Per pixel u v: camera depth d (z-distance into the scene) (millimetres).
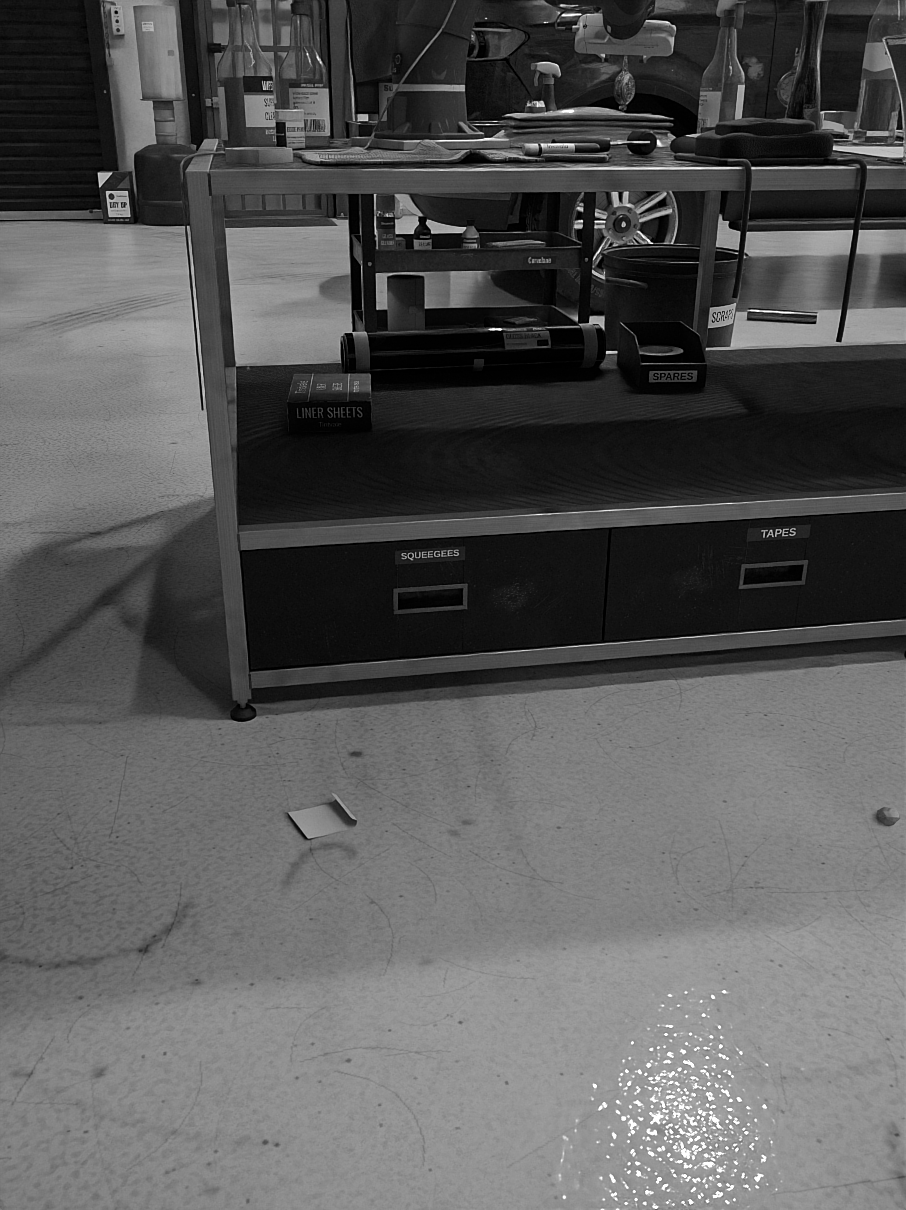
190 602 2186
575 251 3617
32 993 1235
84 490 2799
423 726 1762
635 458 1993
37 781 1615
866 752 1700
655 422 2217
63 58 8254
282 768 1650
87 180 8616
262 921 1345
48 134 8439
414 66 2011
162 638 2041
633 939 1320
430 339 2524
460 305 5291
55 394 3687
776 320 4939
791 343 4519
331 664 1770
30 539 2490
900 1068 1147
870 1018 1209
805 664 1962
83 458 3043
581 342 2592
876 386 2501
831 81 4788
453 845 1483
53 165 8531
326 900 1381
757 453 2027
